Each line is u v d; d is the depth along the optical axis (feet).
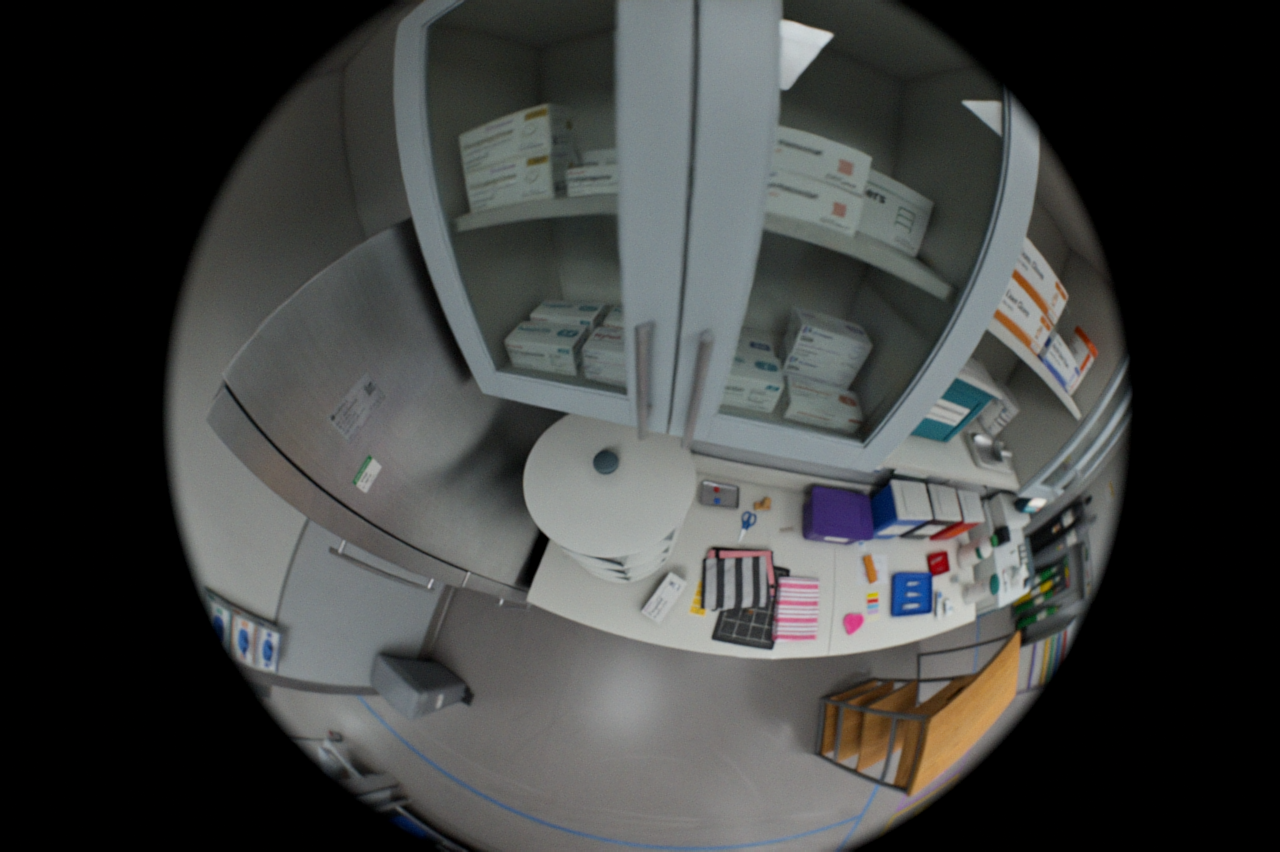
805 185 0.564
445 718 2.328
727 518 3.121
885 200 0.663
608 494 1.782
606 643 4.234
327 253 1.407
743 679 3.620
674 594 2.389
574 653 4.042
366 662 1.727
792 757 2.023
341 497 0.700
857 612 2.154
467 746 1.956
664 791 1.783
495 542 2.020
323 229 1.192
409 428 1.120
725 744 2.595
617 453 1.992
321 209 1.016
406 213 1.664
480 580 1.804
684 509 1.718
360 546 0.777
